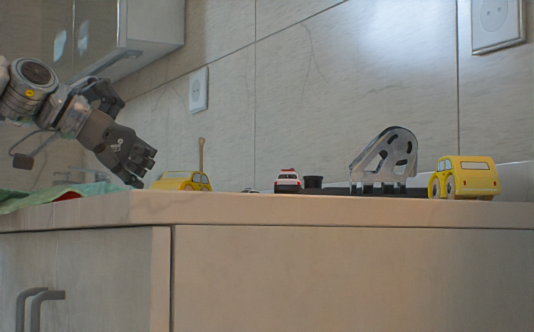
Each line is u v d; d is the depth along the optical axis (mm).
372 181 1058
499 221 924
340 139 1394
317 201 822
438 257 883
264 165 1630
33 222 1069
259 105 1660
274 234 799
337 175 1398
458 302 891
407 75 1241
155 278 744
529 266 939
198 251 763
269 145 1615
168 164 2084
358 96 1353
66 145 2718
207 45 1901
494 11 1070
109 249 852
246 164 1700
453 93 1148
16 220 1162
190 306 756
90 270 908
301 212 813
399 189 1086
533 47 1021
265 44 1648
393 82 1271
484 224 914
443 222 889
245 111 1715
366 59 1337
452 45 1154
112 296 837
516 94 1043
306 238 814
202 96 1890
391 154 1054
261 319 786
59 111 1164
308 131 1488
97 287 883
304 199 816
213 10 1879
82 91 1232
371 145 1052
